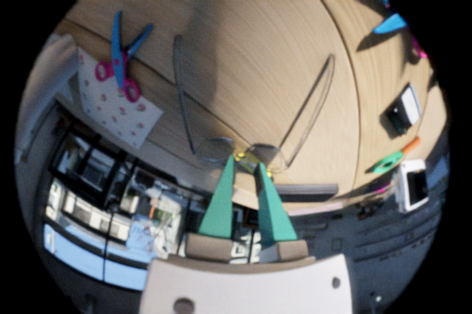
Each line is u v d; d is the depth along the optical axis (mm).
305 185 305
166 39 80
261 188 100
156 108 162
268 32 70
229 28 72
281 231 68
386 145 122
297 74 97
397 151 117
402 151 104
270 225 73
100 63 78
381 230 1425
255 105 140
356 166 201
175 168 357
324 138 158
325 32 54
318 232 3029
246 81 116
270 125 162
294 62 88
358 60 59
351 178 243
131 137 245
